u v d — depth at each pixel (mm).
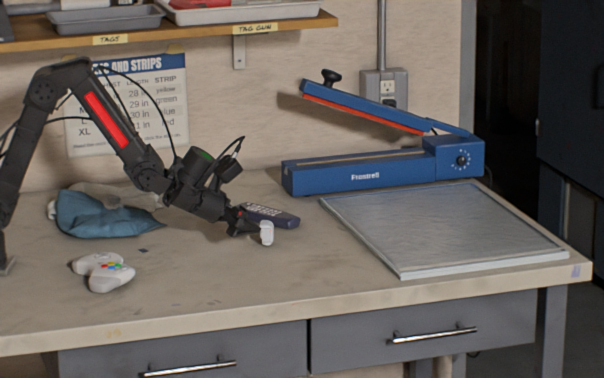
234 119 3448
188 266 2899
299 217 3113
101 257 2855
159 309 2696
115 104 2815
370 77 3473
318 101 3276
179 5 3138
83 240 3040
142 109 3372
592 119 4999
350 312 2774
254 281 2824
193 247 2999
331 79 3254
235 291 2777
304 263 2912
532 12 6959
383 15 3466
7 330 2604
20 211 3213
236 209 2886
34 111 2776
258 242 3025
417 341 2883
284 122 3488
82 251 2979
